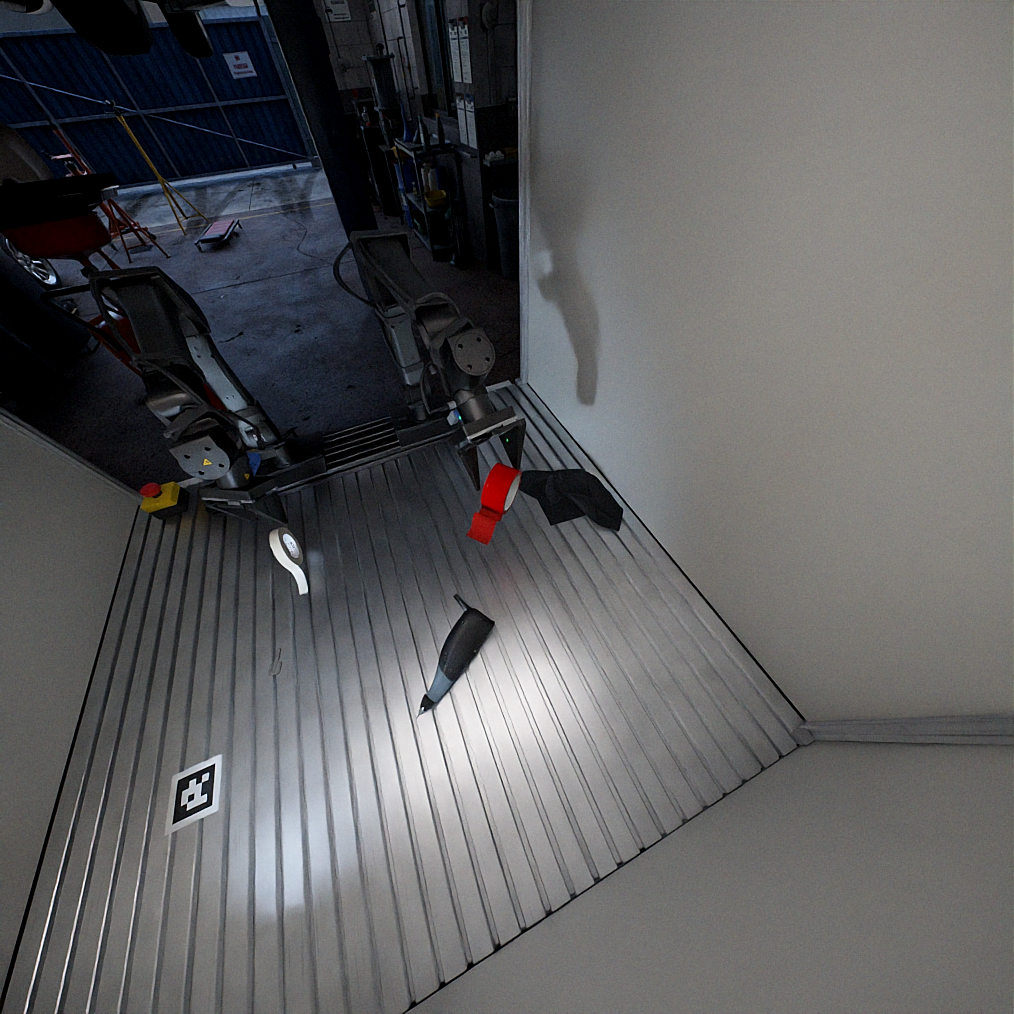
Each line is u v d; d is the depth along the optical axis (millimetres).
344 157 2400
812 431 390
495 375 2636
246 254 4593
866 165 281
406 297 480
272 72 6842
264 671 638
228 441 527
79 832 516
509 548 765
